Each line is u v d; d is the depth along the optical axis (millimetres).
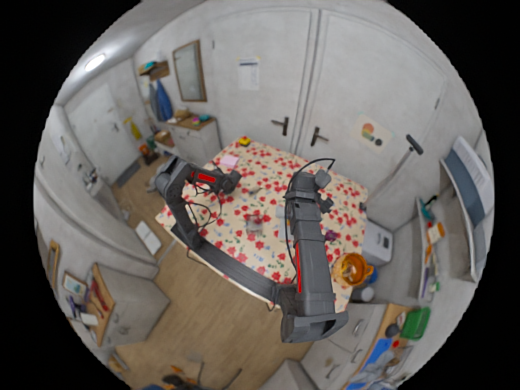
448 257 301
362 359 289
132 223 1568
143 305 661
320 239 246
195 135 1408
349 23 241
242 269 571
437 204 605
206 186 863
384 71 388
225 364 723
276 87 878
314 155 1190
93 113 868
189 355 718
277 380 512
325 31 380
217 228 707
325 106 818
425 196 725
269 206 796
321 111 863
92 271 405
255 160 1014
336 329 137
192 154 1773
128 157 2193
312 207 310
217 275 1336
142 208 1732
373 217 1309
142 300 690
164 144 1932
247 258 628
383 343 295
